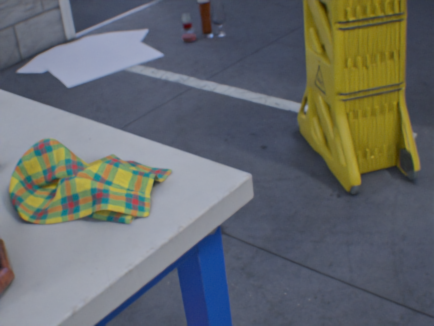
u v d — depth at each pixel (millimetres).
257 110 2706
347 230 1934
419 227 1905
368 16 1907
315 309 1655
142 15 4081
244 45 3402
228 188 639
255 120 2628
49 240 590
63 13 3713
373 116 2094
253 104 2761
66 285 532
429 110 2558
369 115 2079
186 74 3130
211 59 3270
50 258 566
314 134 2351
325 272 1778
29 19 3549
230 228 2006
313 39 2150
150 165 693
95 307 522
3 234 606
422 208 1987
